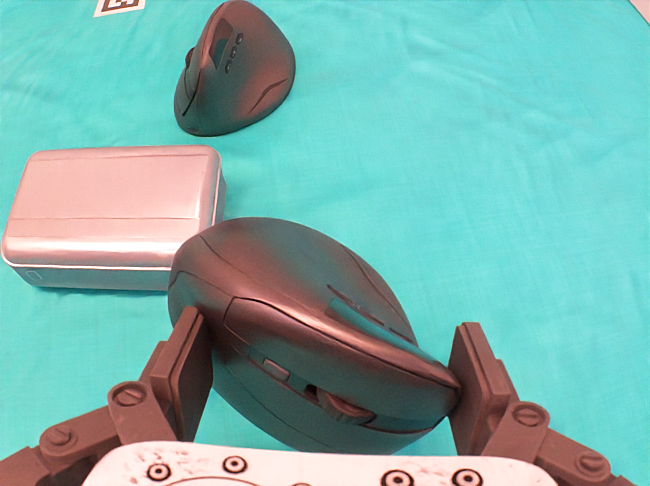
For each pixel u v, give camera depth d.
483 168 0.340
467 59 0.397
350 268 0.191
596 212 0.329
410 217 0.317
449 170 0.338
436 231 0.313
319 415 0.149
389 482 0.087
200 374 0.149
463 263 0.303
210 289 0.144
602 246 0.316
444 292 0.293
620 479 0.102
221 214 0.294
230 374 0.164
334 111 0.358
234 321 0.139
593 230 0.321
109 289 0.282
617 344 0.281
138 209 0.255
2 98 0.356
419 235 0.311
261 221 0.186
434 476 0.090
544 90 0.387
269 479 0.087
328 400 0.141
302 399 0.148
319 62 0.383
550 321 0.287
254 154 0.335
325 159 0.336
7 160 0.324
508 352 0.277
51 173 0.265
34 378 0.251
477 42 0.410
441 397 0.134
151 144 0.335
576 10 0.460
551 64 0.406
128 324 0.272
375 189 0.326
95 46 0.387
